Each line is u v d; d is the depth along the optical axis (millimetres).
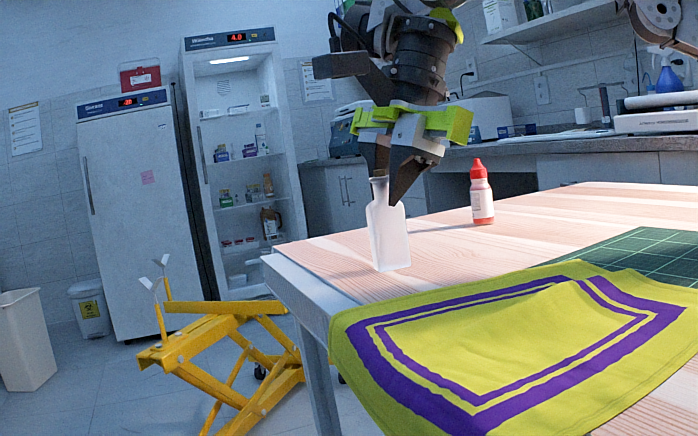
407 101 510
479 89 2585
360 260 614
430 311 390
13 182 3065
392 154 516
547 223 659
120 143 2749
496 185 2190
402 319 383
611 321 300
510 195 2221
